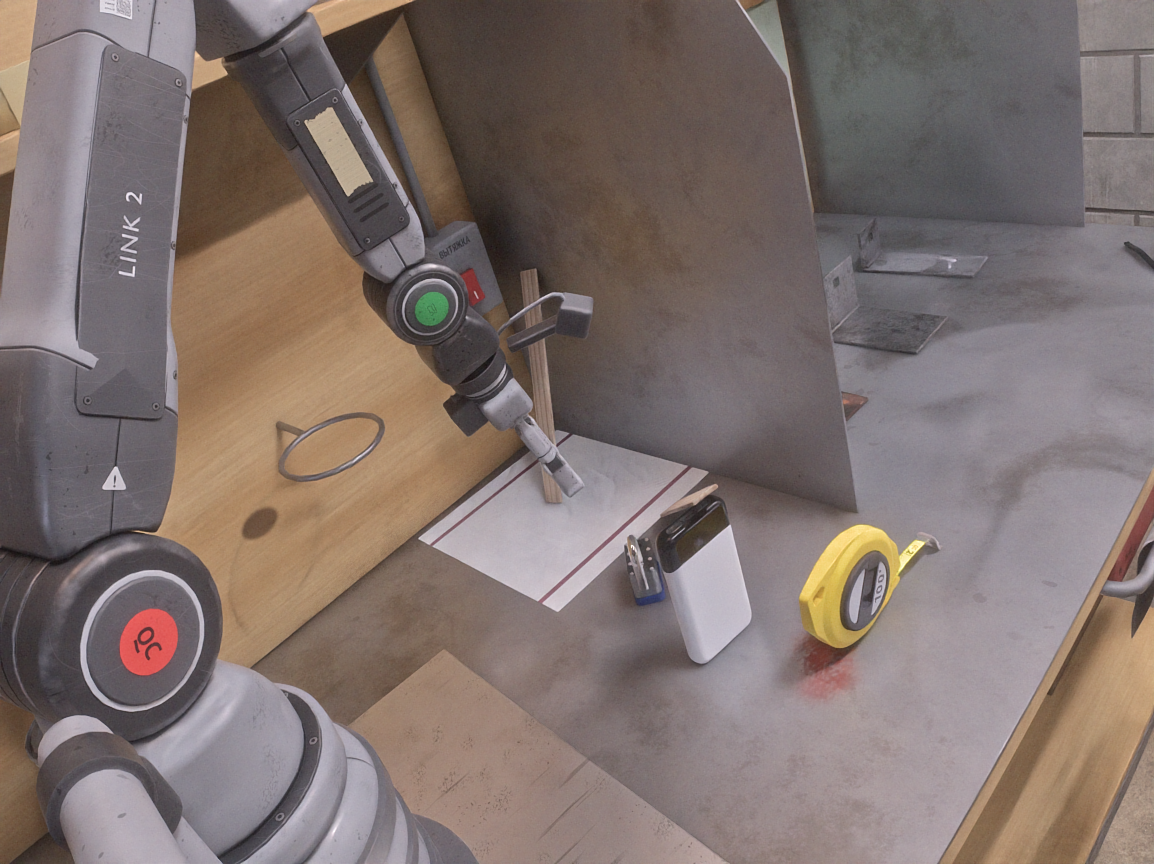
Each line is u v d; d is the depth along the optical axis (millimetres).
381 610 959
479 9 842
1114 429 869
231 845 439
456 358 631
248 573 916
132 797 174
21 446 380
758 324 829
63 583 374
